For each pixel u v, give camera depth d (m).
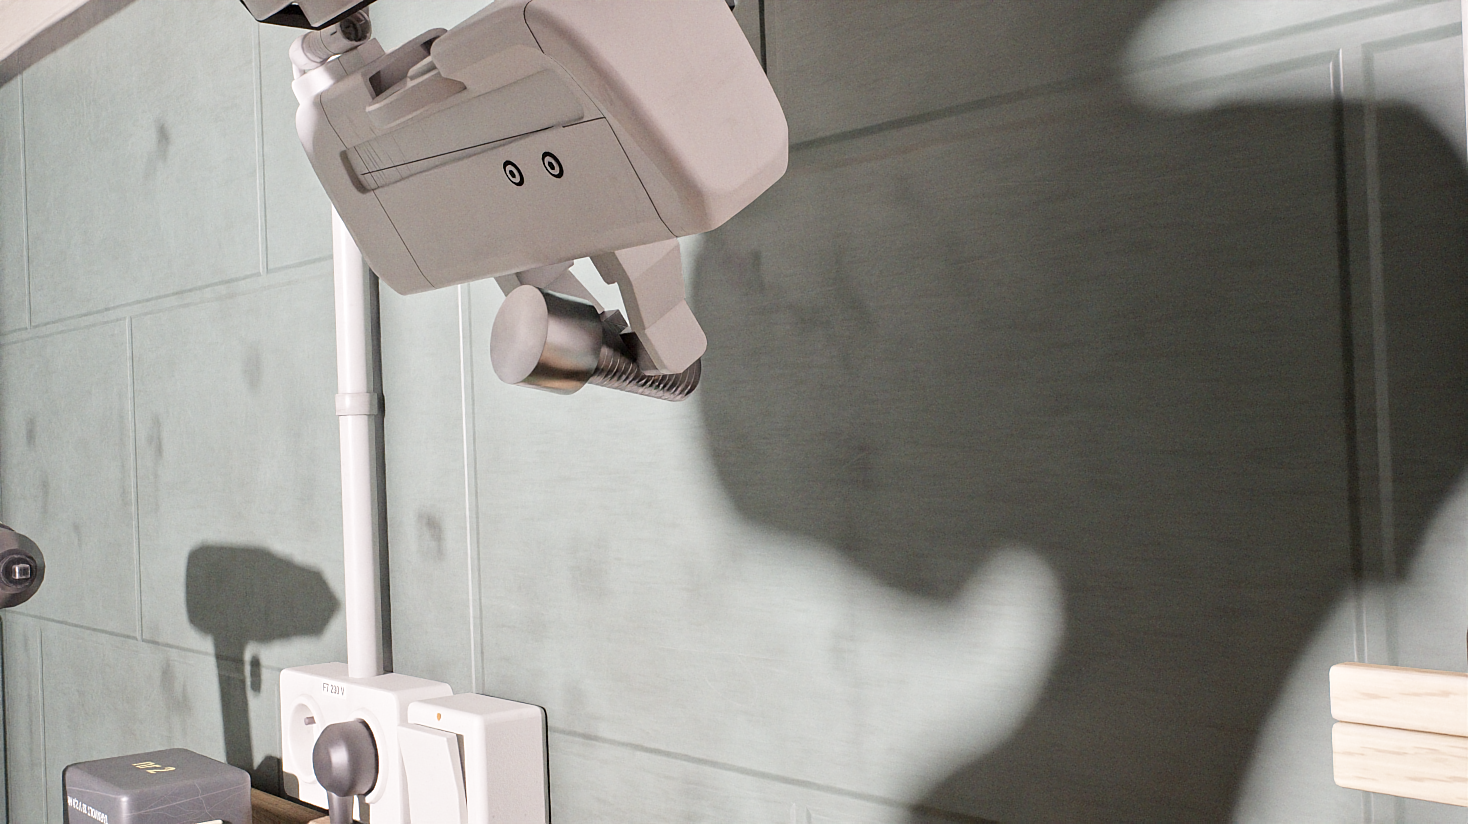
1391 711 0.366
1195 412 0.511
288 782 0.962
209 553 1.133
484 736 0.781
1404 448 0.458
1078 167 0.544
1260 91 0.490
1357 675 0.372
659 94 0.414
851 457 0.632
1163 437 0.520
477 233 0.509
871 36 0.618
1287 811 0.489
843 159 0.631
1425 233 0.452
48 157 1.388
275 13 0.484
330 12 0.462
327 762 0.861
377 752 0.869
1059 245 0.551
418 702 0.830
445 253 0.531
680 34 0.420
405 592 0.914
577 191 0.456
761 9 0.667
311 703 0.930
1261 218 0.491
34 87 1.413
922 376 0.601
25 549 0.817
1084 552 0.546
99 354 1.300
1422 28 0.451
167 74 1.173
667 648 0.726
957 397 0.588
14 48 1.455
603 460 0.761
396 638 0.924
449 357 0.870
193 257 1.143
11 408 1.488
